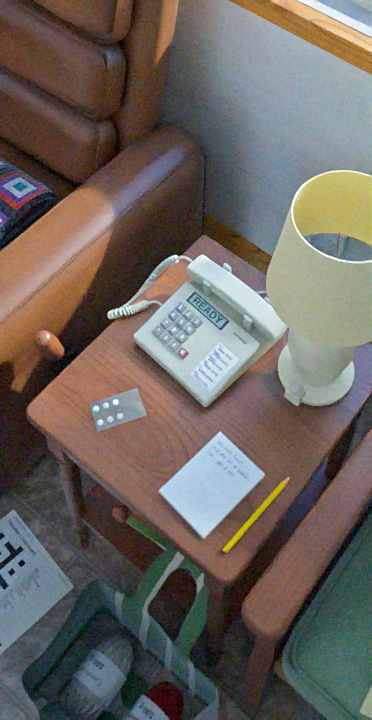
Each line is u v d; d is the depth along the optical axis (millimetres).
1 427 1689
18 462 1813
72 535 1885
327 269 1169
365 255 2038
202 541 1311
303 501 1786
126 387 1472
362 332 1245
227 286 1519
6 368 1600
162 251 1910
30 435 1801
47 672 1704
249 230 2290
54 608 1789
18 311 1579
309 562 1271
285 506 1351
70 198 1734
